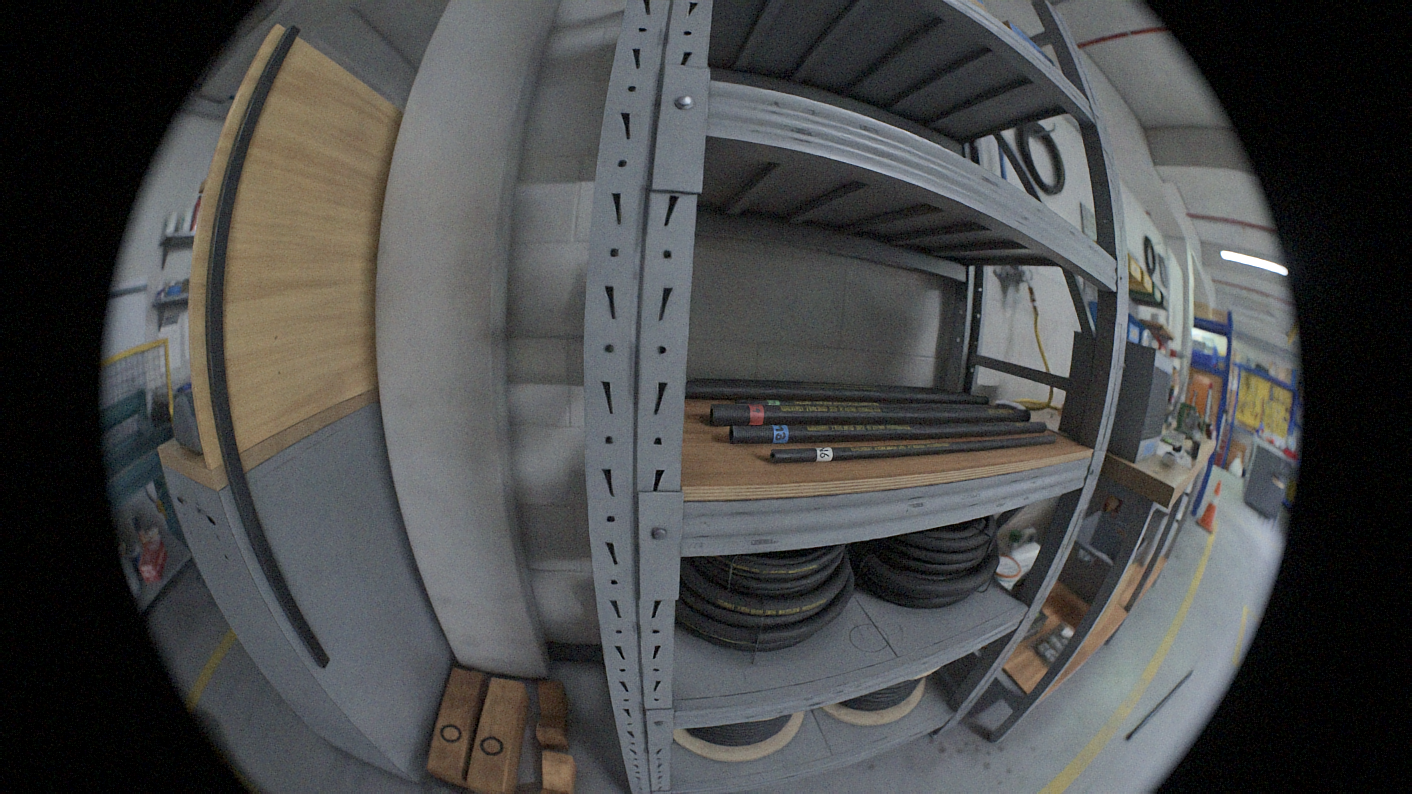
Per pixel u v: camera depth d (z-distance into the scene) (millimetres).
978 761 536
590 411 314
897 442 493
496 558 803
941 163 305
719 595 549
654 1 222
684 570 608
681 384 320
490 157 595
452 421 714
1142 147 823
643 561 352
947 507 406
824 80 641
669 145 266
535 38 527
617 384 312
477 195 612
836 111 277
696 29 239
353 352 584
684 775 576
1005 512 720
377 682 476
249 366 285
